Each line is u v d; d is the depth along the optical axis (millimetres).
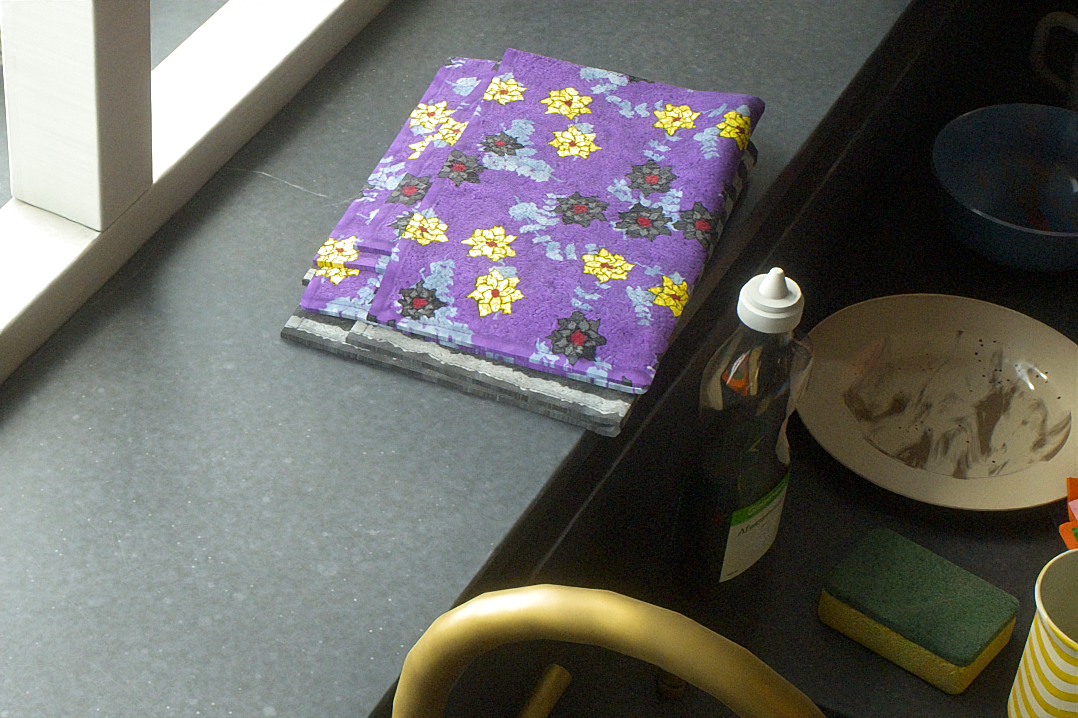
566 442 1314
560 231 1397
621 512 1483
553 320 1346
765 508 1446
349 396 1348
